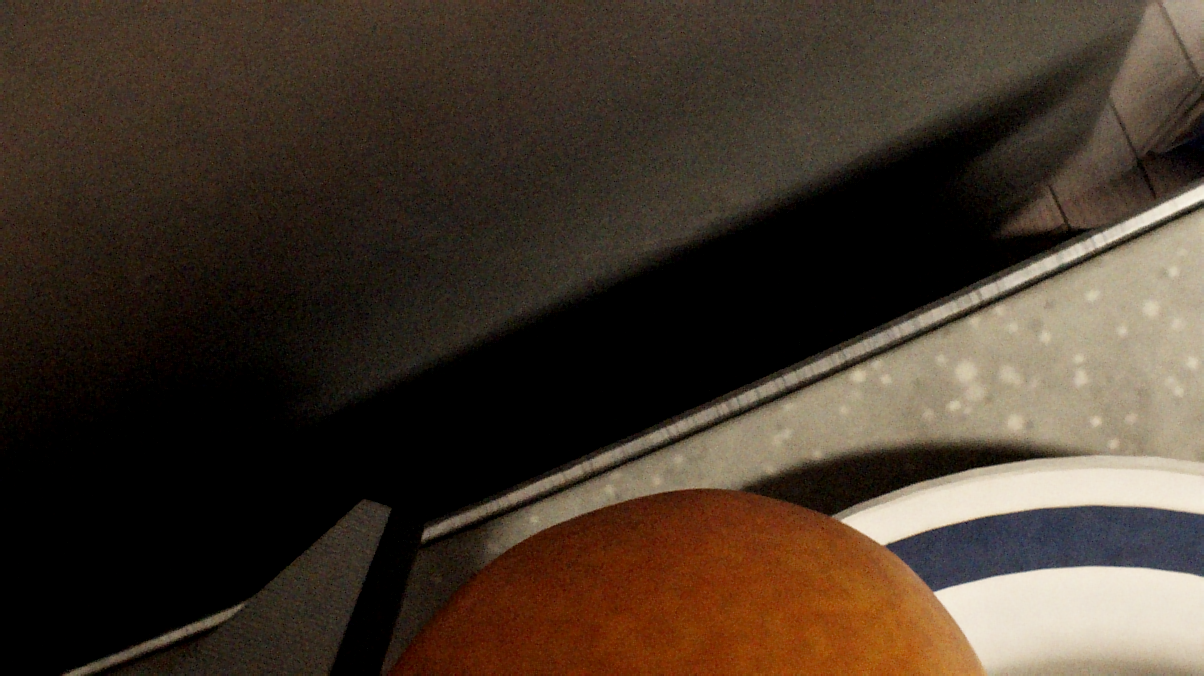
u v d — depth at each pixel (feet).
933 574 0.415
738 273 1.390
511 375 1.438
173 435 0.836
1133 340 0.445
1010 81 0.861
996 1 0.597
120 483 0.947
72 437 0.684
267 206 0.441
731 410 0.504
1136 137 1.949
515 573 0.167
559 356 1.458
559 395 2.131
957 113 0.908
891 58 0.633
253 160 0.387
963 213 1.958
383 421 1.340
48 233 0.361
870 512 0.418
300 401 0.939
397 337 0.845
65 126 0.295
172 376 0.648
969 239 2.880
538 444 3.827
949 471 0.473
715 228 0.975
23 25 0.236
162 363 0.608
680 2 0.415
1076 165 1.988
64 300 0.433
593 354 1.623
